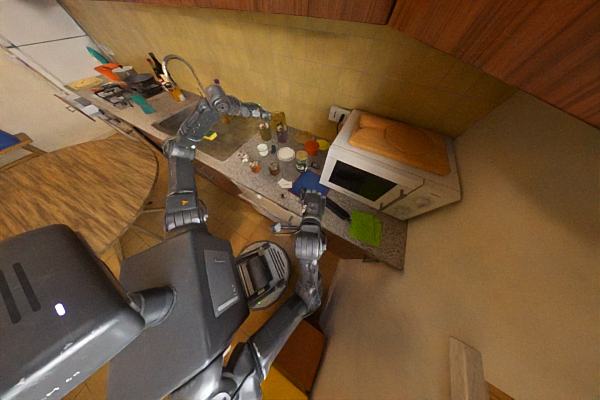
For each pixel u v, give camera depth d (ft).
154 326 0.763
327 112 2.491
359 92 1.991
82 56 4.435
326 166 1.860
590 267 0.599
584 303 0.576
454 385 0.759
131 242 4.403
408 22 0.646
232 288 1.246
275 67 2.305
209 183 5.753
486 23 0.368
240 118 3.405
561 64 0.258
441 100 1.619
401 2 0.692
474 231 1.125
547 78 0.274
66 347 0.297
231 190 4.185
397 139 1.508
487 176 1.223
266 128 2.880
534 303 0.697
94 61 4.668
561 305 0.624
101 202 2.629
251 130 3.140
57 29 3.907
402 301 1.474
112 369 0.670
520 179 0.986
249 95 3.089
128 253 4.223
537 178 0.901
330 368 2.107
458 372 0.769
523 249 0.820
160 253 0.972
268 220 4.933
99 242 2.228
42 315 0.320
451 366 0.808
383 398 1.177
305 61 2.018
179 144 1.557
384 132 1.622
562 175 0.800
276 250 3.662
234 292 1.246
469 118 1.615
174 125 3.531
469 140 1.602
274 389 2.102
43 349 0.286
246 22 1.983
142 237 4.498
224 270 1.262
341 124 2.540
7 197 2.642
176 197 1.299
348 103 2.188
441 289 1.162
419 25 0.585
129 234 4.539
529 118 1.101
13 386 0.250
